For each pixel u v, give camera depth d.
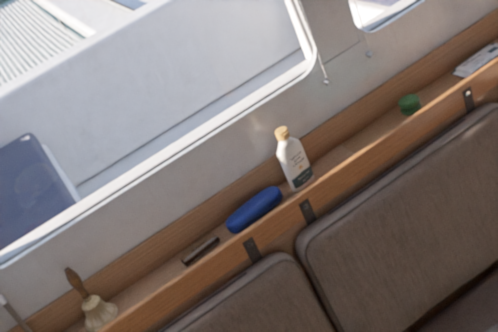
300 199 1.489
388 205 1.515
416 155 1.567
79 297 1.466
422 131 1.590
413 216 1.551
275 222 1.479
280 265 1.455
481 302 1.663
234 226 1.494
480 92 1.635
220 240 1.524
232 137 1.518
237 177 1.564
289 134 1.496
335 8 1.525
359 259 1.519
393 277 1.575
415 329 1.743
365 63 1.620
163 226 1.516
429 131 1.602
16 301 1.412
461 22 1.718
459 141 1.574
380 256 1.542
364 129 1.669
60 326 1.470
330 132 1.630
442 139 1.580
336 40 1.557
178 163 1.477
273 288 1.446
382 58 1.639
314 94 1.582
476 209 1.631
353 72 1.613
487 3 1.736
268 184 1.598
